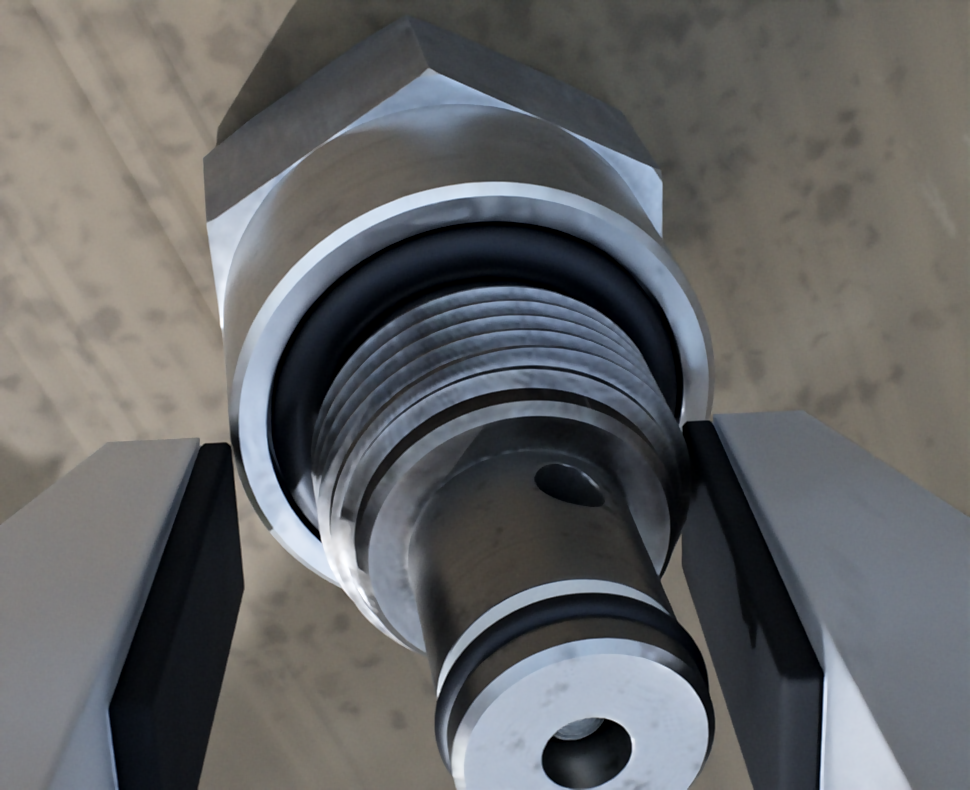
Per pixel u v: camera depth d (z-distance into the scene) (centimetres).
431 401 9.0
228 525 10.1
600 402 9.1
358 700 15.1
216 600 9.5
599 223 10.0
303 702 15.0
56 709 6.9
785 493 9.1
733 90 12.7
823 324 13.9
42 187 12.1
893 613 7.5
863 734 6.8
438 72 10.9
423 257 9.8
